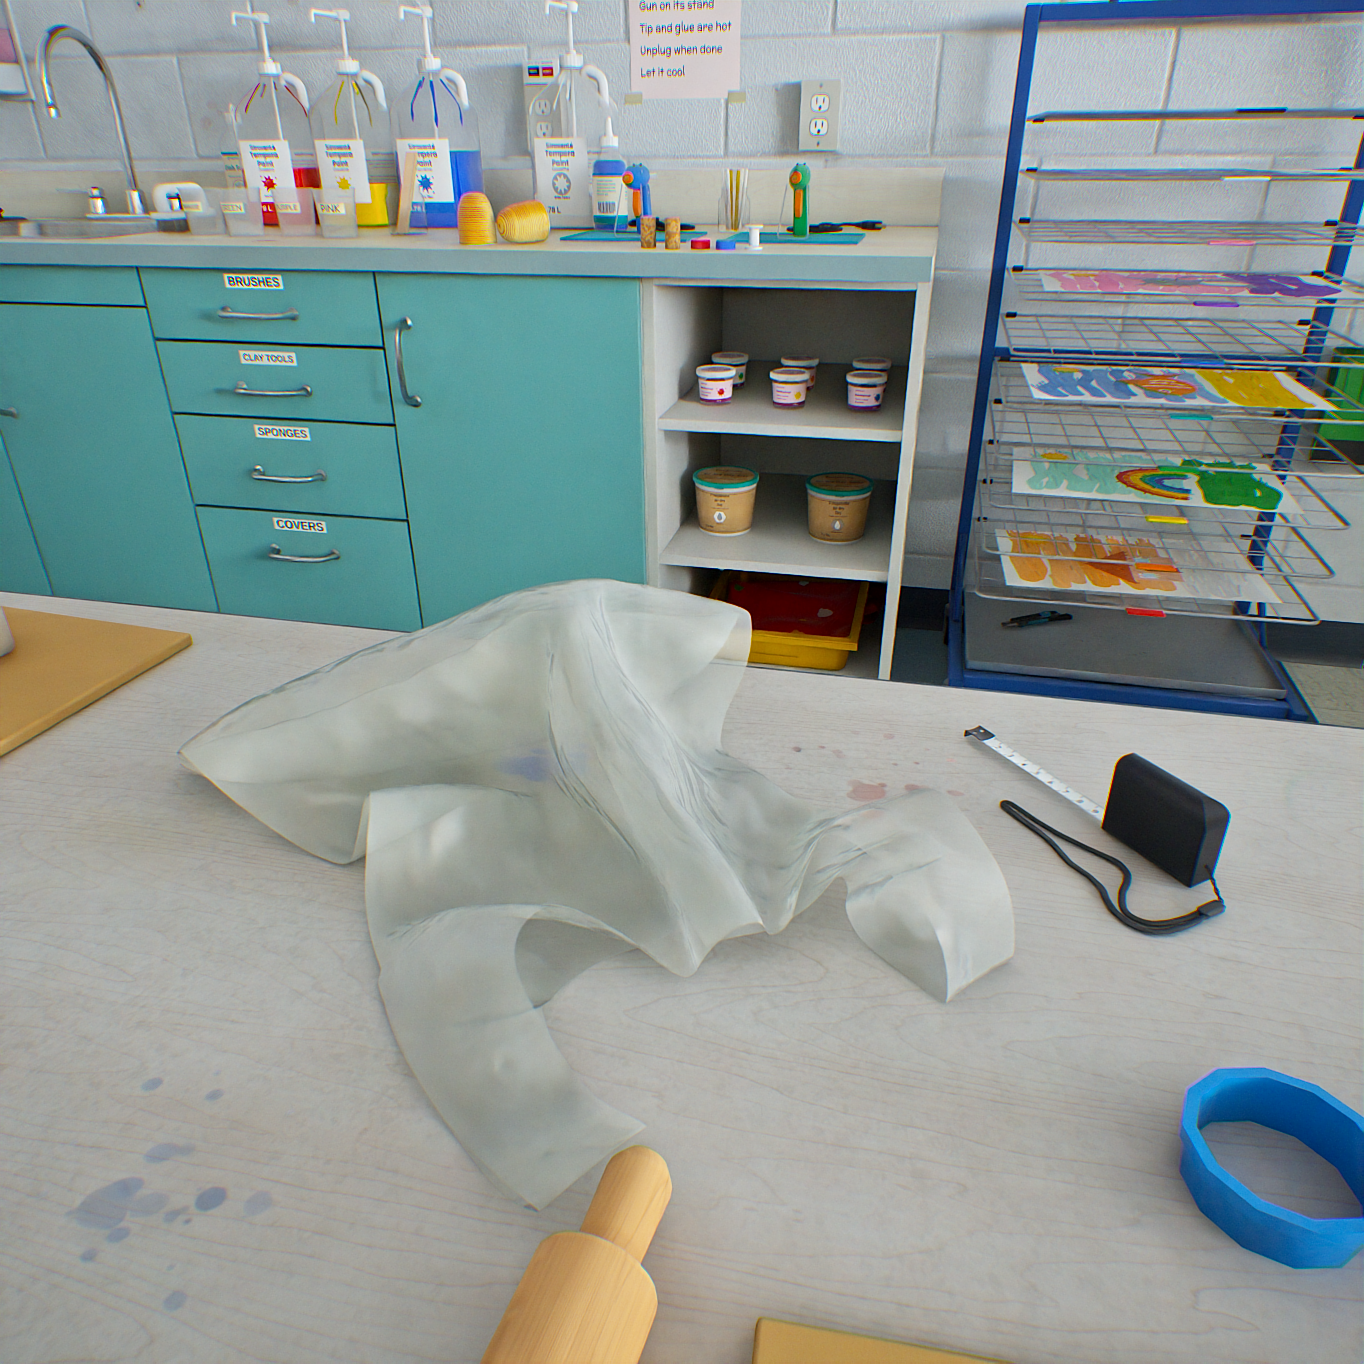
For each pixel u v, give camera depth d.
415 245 1.668
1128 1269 0.310
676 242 1.576
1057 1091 0.369
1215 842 0.457
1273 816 0.518
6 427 1.978
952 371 2.113
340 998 0.411
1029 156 1.907
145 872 0.484
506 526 1.824
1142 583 1.826
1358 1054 0.383
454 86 2.080
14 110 2.319
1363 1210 0.325
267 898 0.466
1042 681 1.869
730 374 1.754
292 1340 0.294
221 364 1.807
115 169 2.328
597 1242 0.280
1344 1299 0.302
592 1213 0.300
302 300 1.716
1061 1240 0.319
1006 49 1.836
